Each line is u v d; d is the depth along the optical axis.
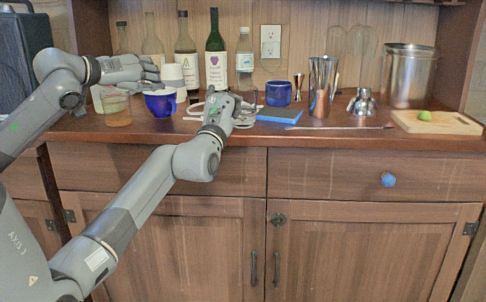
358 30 1.153
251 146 0.853
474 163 0.829
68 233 1.105
